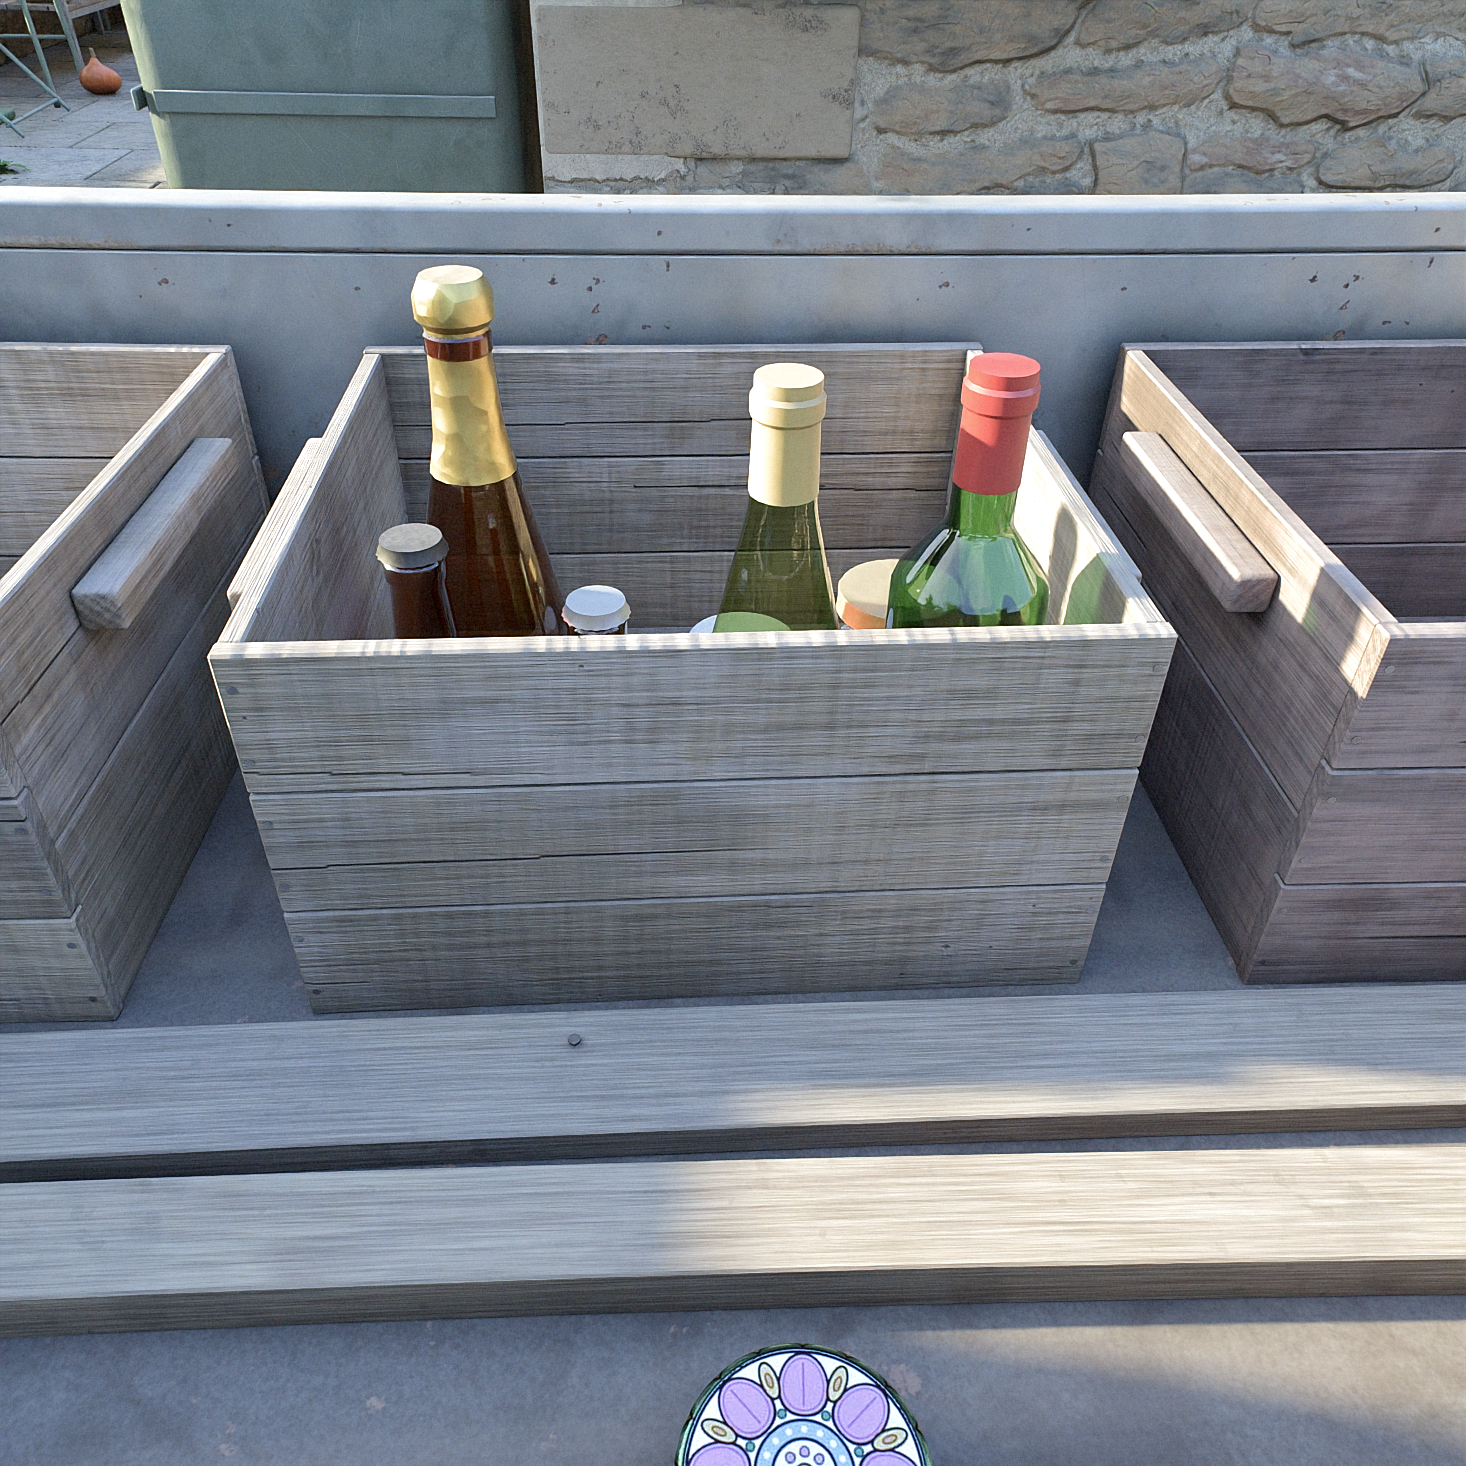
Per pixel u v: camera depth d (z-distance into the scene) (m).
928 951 0.608
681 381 0.778
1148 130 1.888
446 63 1.837
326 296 0.766
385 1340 0.478
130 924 0.619
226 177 1.919
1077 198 0.767
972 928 0.600
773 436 0.494
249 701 0.490
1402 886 0.592
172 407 0.679
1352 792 0.553
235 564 0.763
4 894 0.548
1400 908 0.601
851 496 0.835
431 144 1.903
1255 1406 0.463
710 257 0.762
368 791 0.524
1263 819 0.609
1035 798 0.550
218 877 0.686
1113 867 0.703
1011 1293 0.488
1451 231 0.773
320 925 0.569
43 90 5.326
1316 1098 0.552
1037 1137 0.552
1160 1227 0.489
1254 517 0.613
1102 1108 0.546
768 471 0.504
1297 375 0.796
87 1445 0.447
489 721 0.504
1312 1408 0.463
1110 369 0.819
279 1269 0.470
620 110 1.824
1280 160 1.925
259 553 0.589
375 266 0.756
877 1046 0.571
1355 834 0.569
